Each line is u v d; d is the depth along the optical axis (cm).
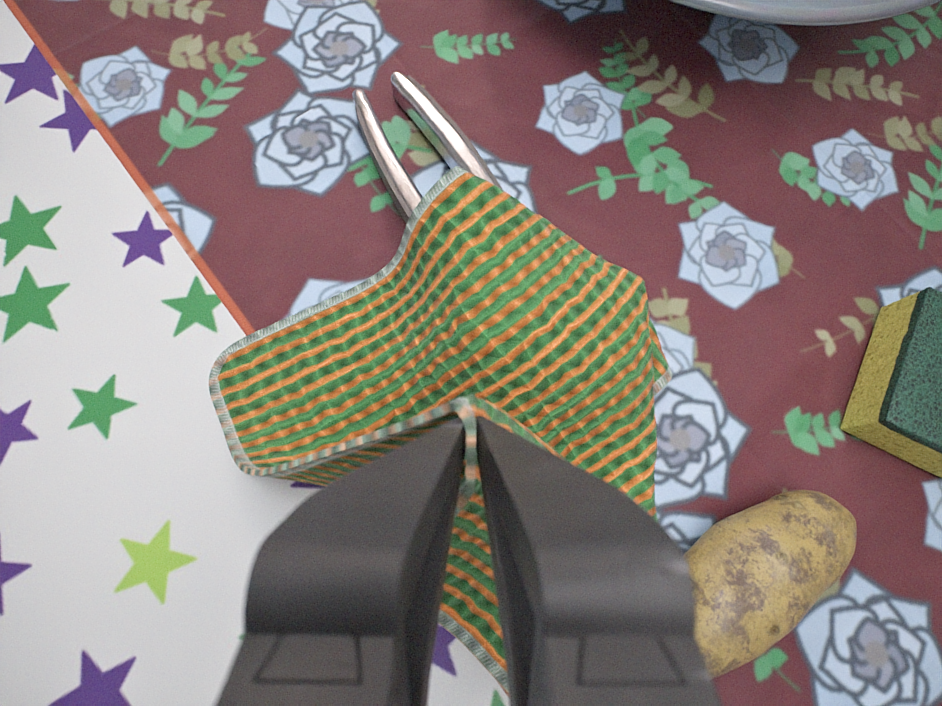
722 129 30.6
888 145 30.9
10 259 26.4
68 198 27.4
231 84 29.6
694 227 28.8
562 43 31.6
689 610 6.8
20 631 22.2
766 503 23.2
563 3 32.3
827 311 27.9
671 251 28.3
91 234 27.0
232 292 26.5
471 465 13.4
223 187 27.9
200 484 24.1
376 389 25.2
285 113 29.3
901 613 24.2
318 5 31.3
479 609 21.0
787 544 21.2
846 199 29.8
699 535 24.6
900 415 23.4
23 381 24.9
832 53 32.4
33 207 27.2
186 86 29.4
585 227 28.4
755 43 32.3
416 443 11.7
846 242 29.0
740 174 29.8
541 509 8.3
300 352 25.6
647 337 24.4
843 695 23.2
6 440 24.2
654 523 7.8
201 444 24.6
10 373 25.0
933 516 25.4
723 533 22.3
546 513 8.2
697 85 31.3
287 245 27.3
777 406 26.4
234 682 6.3
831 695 23.1
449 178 22.1
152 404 24.9
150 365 25.4
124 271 26.6
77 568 23.0
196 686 22.0
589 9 32.3
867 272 28.6
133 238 27.0
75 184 27.6
